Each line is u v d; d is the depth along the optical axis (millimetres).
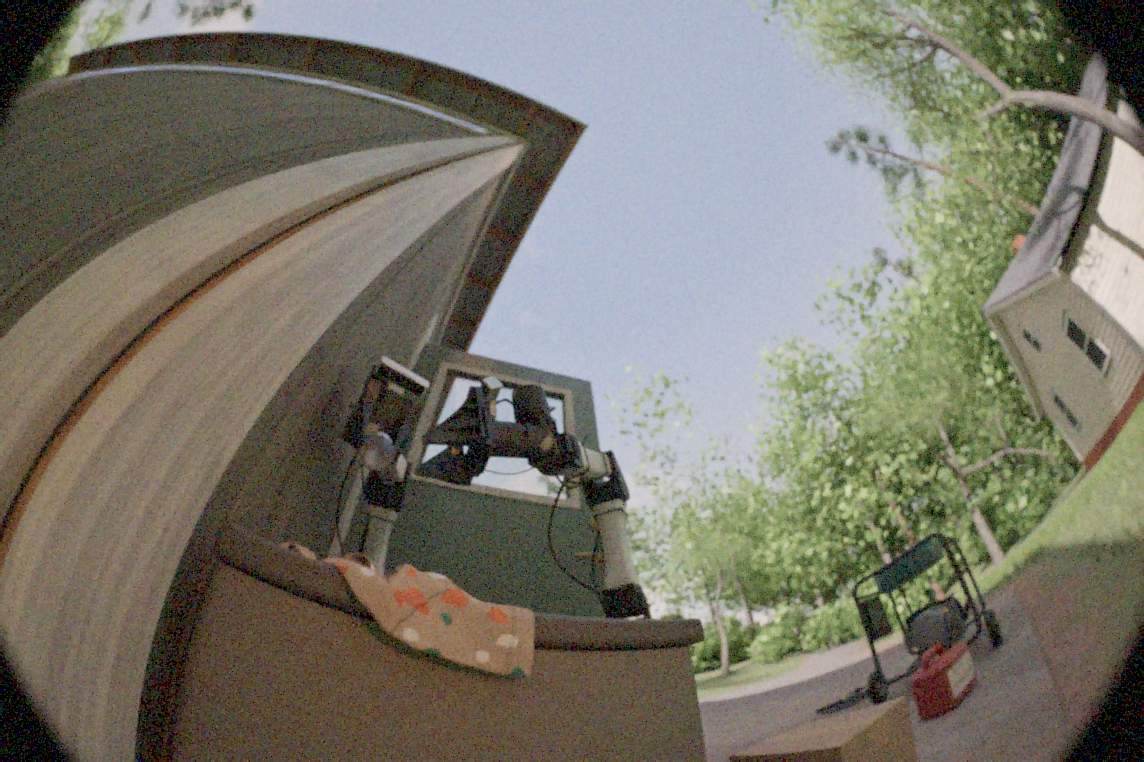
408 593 207
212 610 125
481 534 1149
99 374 77
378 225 355
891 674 1204
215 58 1323
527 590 1040
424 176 465
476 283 3602
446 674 188
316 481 535
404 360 1350
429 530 1092
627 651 261
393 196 355
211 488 162
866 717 239
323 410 476
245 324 169
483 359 1886
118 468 69
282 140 396
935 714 335
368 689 153
